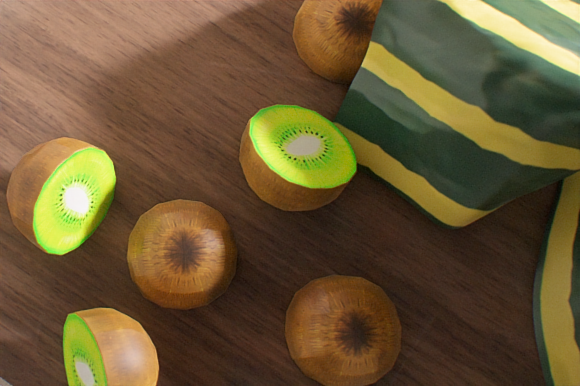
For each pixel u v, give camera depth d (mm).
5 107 459
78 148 408
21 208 402
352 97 440
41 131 457
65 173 404
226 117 459
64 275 443
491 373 435
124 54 465
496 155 392
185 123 458
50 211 406
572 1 423
